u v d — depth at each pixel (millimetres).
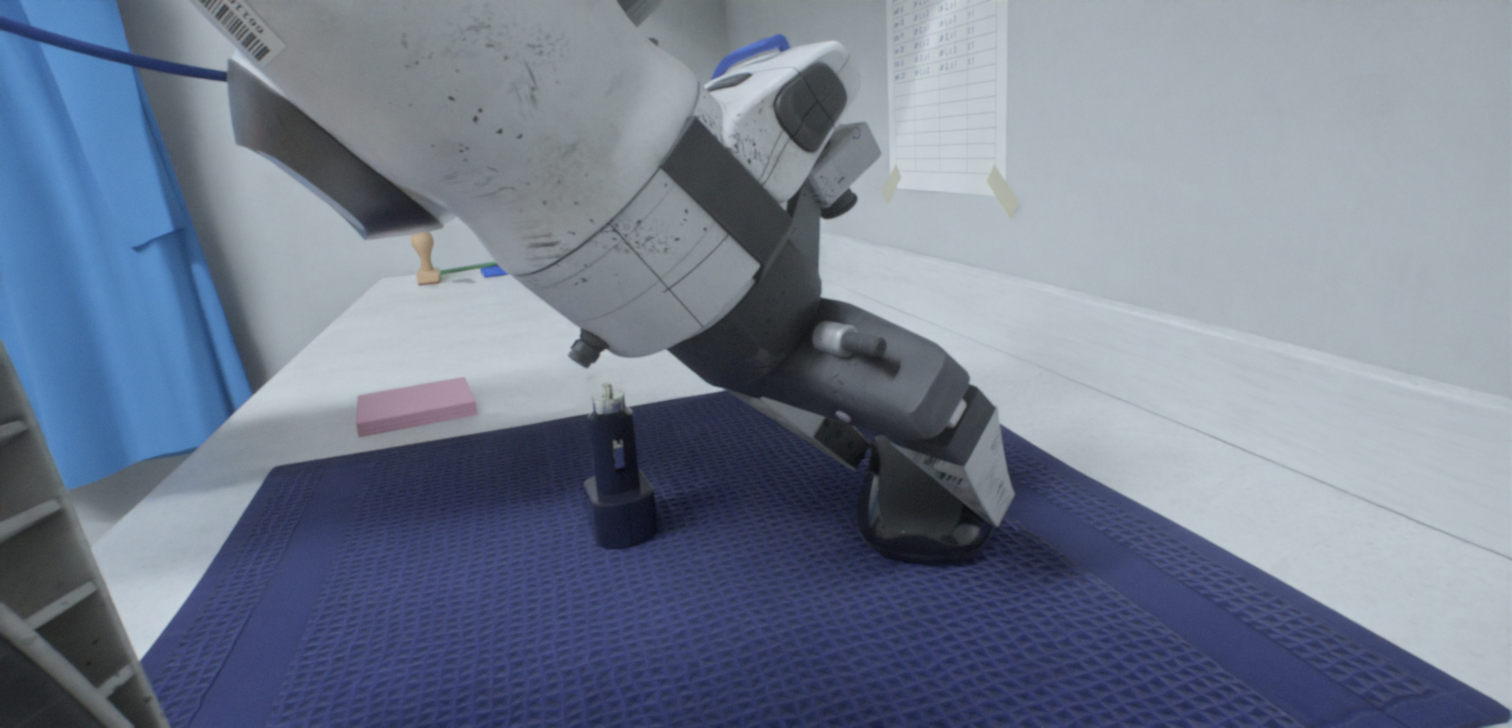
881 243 871
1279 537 338
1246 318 434
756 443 470
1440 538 327
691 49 1358
